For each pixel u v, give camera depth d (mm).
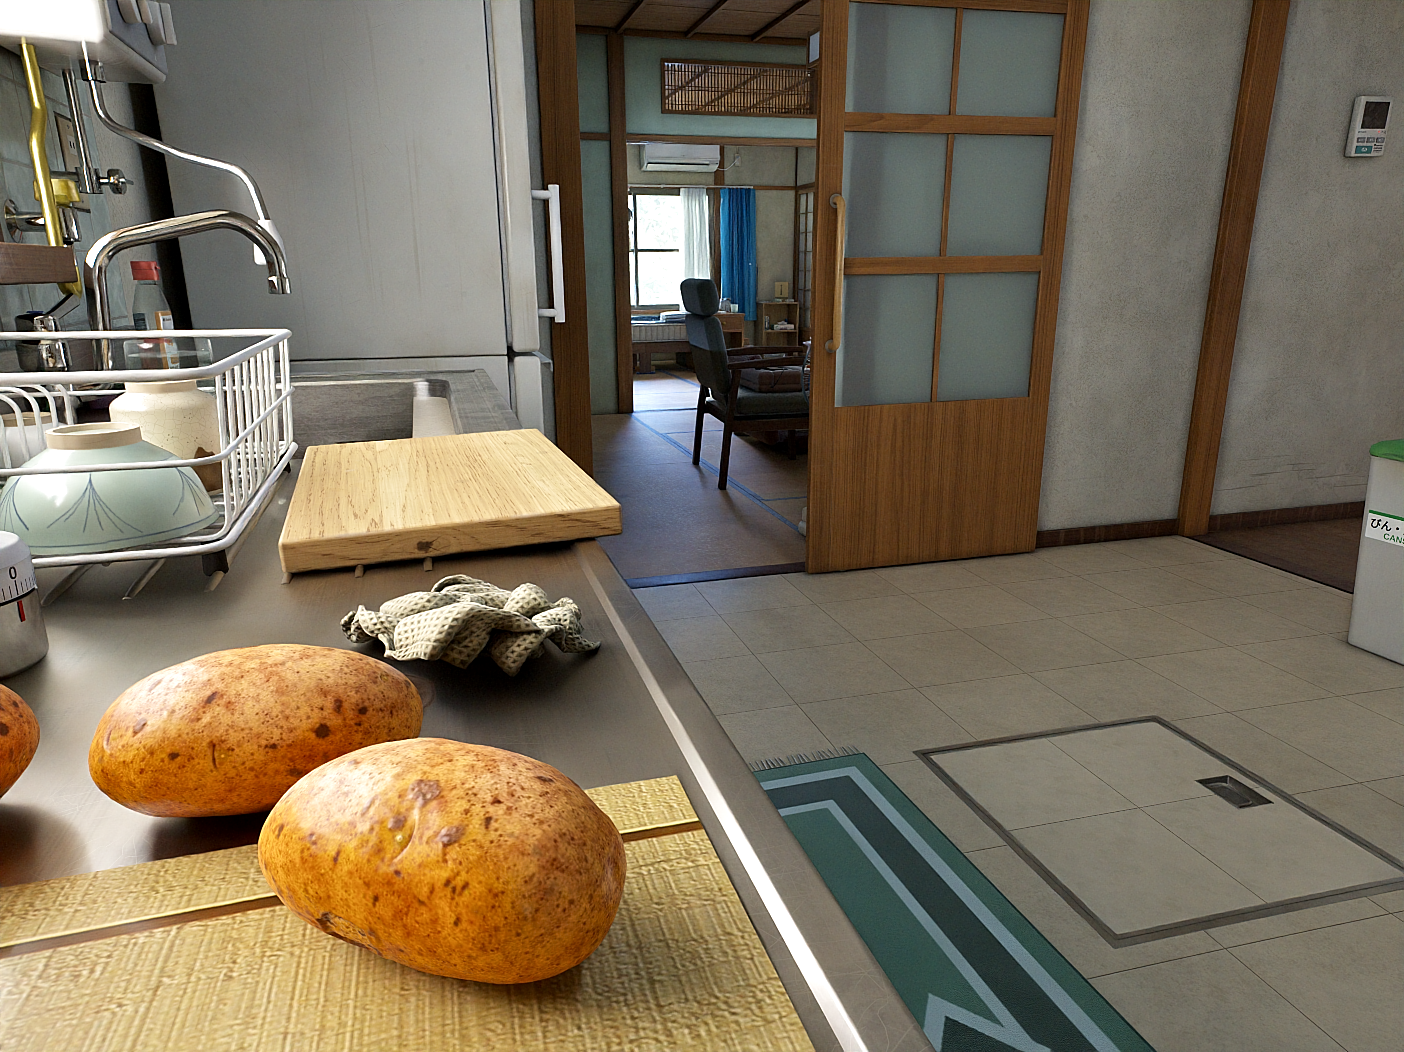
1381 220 3692
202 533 715
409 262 2062
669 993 258
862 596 3118
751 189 10764
